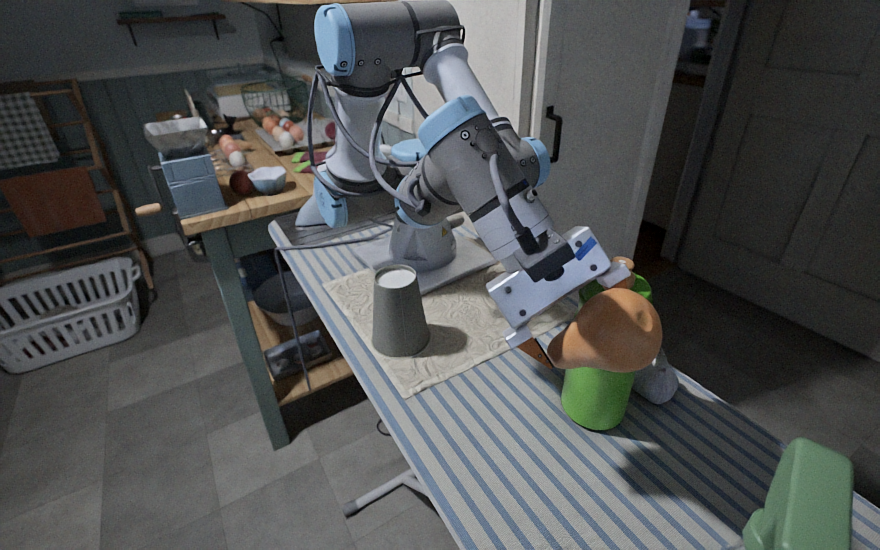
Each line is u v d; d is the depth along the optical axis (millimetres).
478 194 381
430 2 550
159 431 1572
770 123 1832
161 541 1255
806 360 1782
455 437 515
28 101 1771
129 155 2370
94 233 2435
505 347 639
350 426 1568
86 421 1617
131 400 1696
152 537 1265
